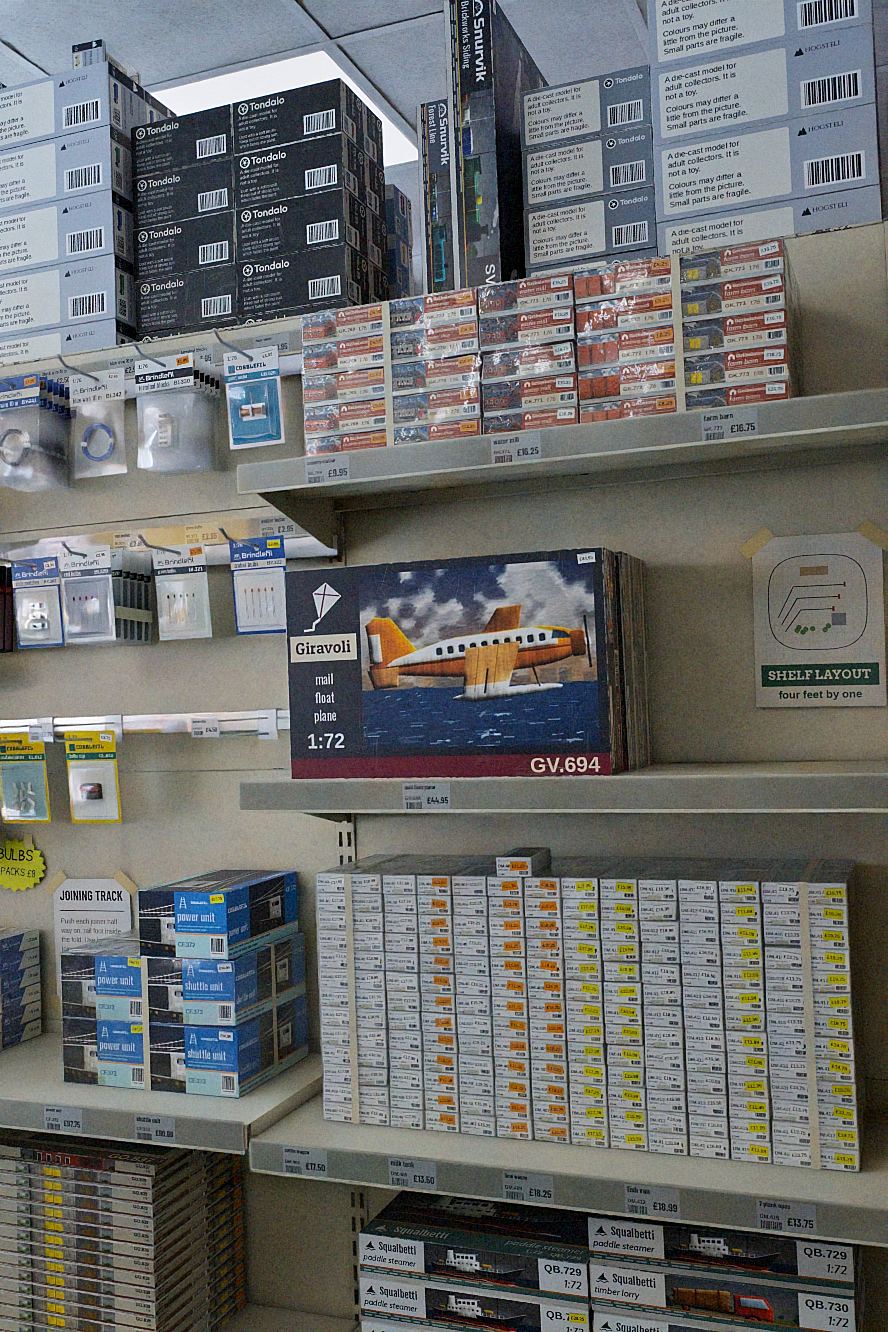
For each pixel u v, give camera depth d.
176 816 1.915
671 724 1.640
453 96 1.841
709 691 1.623
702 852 1.623
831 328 1.576
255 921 1.702
